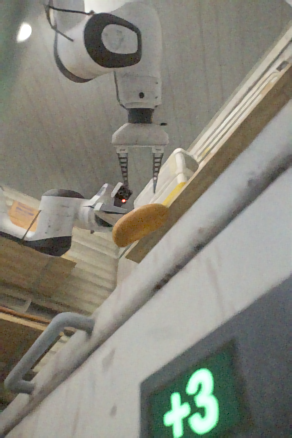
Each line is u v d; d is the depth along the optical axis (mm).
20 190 2440
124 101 647
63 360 464
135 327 329
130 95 637
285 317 178
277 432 155
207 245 278
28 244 878
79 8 641
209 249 273
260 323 191
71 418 370
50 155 2255
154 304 315
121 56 576
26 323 1383
